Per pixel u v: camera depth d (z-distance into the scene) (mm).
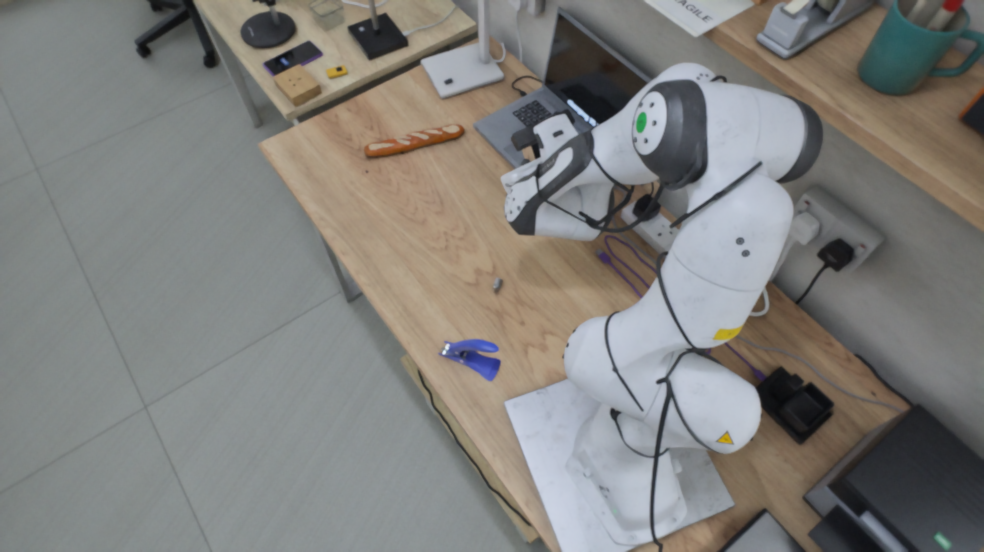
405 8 1781
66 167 2429
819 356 1205
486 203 1405
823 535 959
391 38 1680
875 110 753
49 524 1733
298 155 1482
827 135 1040
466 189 1427
